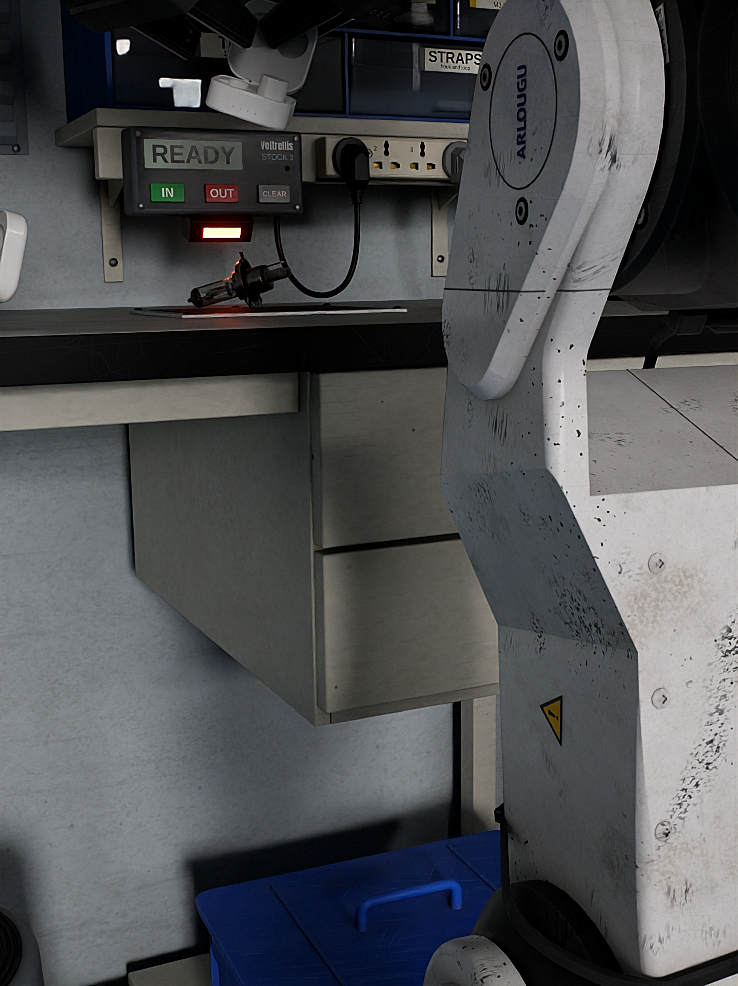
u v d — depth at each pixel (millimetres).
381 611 827
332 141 1140
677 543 408
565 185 352
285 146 1112
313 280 1375
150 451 1165
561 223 360
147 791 1382
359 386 796
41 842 1339
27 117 1222
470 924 1181
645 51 338
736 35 324
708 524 411
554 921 451
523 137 374
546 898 462
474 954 455
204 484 1018
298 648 852
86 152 1251
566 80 347
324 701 822
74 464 1293
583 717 444
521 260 381
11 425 734
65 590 1309
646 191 352
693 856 418
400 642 837
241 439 924
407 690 845
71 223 1255
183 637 1373
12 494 1271
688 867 418
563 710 458
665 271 368
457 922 1185
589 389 472
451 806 1558
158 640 1361
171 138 1068
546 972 439
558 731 462
